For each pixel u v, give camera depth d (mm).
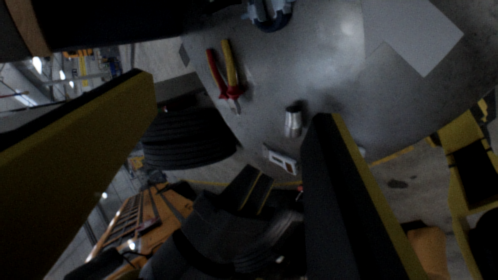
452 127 252
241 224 96
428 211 526
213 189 2407
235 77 319
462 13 135
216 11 322
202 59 402
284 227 733
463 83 128
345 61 214
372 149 184
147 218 1209
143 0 454
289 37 261
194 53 424
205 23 386
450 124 262
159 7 480
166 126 1115
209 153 1142
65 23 229
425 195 591
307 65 245
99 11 323
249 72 310
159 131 1065
